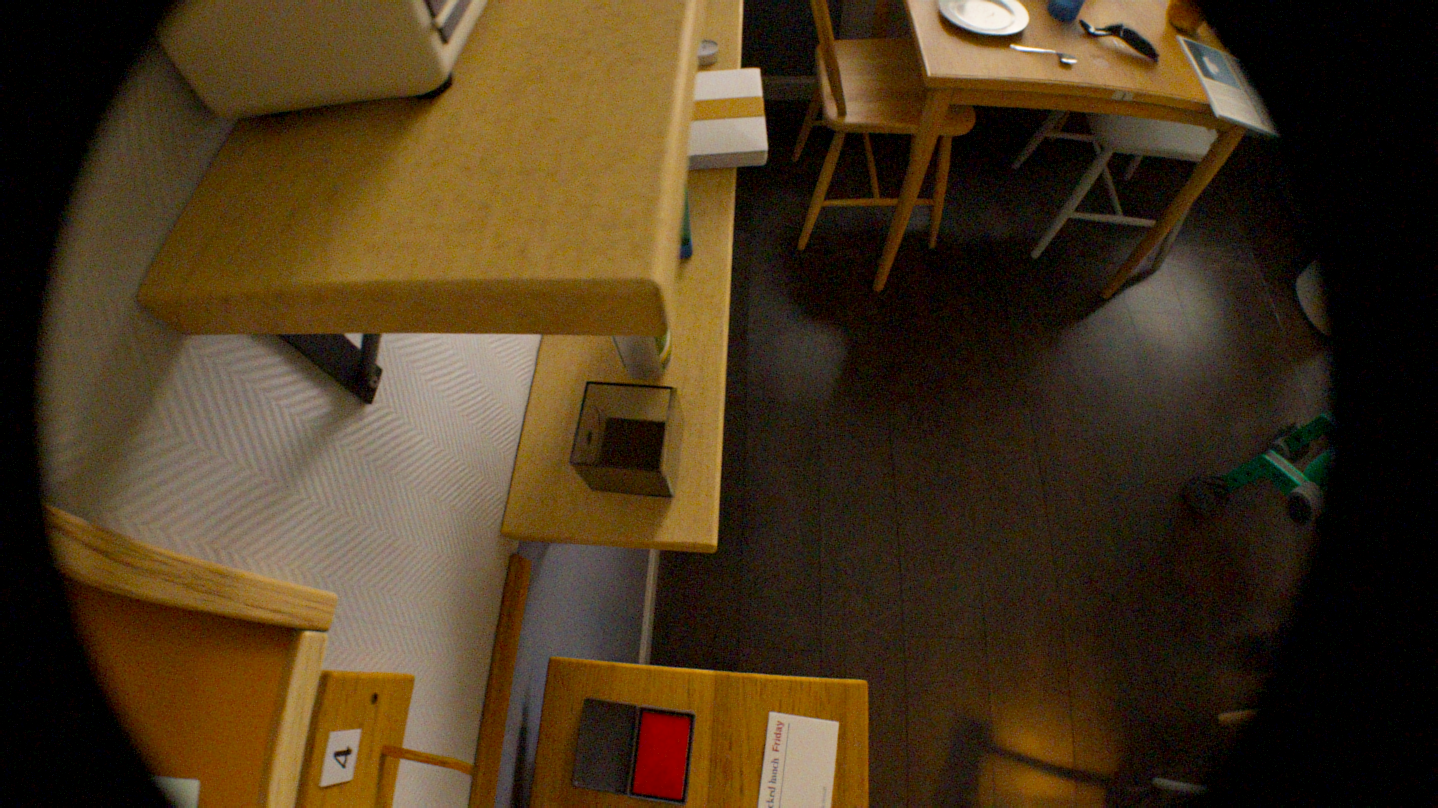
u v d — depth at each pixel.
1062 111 1.576
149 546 0.174
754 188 1.911
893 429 1.495
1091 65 0.999
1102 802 1.069
